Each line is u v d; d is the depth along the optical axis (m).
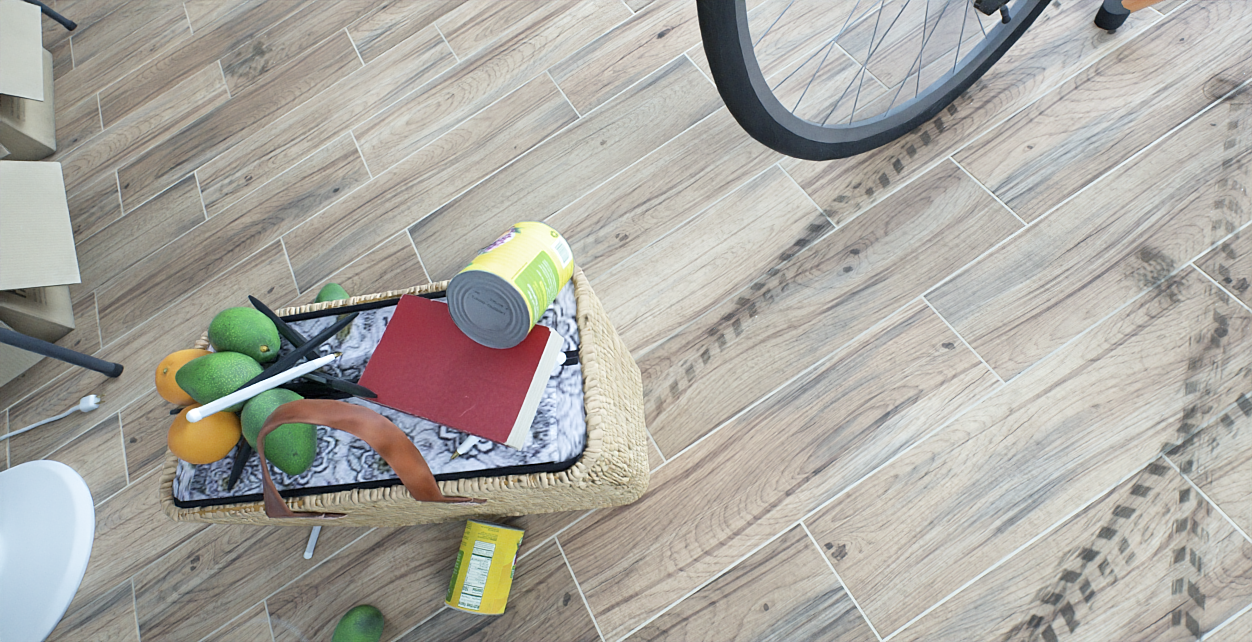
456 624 0.765
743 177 0.932
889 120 0.845
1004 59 0.911
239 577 0.857
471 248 0.995
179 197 1.210
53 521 0.932
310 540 0.843
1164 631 0.609
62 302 1.138
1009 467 0.697
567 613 0.741
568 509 0.787
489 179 1.046
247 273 1.086
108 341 1.096
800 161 0.921
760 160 0.937
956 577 0.666
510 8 1.211
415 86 1.183
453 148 1.094
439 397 0.519
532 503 0.693
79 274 1.185
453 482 0.522
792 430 0.767
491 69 1.154
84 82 1.453
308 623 0.808
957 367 0.753
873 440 0.741
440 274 0.989
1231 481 0.645
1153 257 0.751
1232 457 0.654
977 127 0.877
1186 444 0.666
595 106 1.057
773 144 0.732
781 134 0.723
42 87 1.304
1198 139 0.798
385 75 1.216
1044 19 0.923
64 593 0.893
